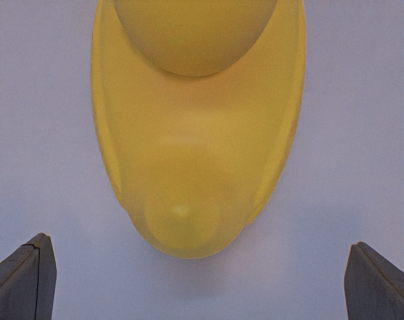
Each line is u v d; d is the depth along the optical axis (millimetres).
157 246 177
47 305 146
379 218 205
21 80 232
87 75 228
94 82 195
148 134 180
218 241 171
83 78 228
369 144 210
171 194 161
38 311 138
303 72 187
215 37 147
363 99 212
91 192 221
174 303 210
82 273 216
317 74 216
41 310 141
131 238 216
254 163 179
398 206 205
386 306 115
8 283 118
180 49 150
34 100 230
